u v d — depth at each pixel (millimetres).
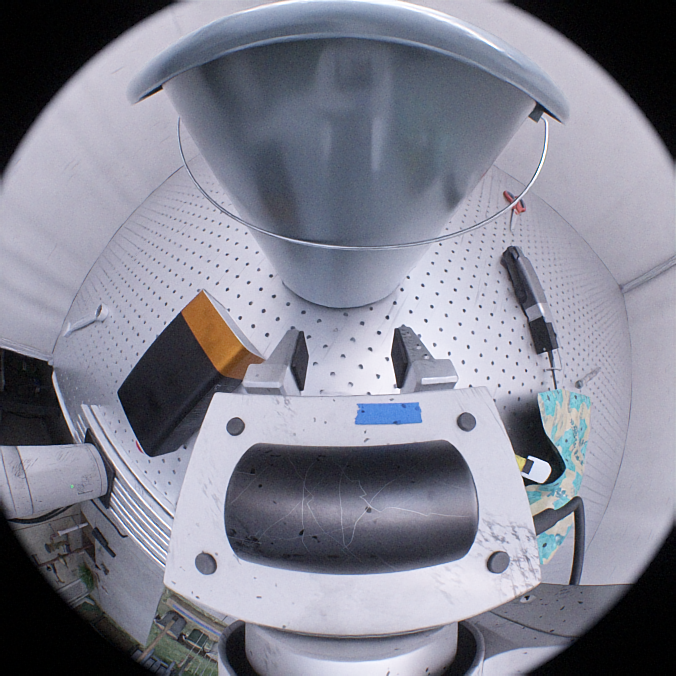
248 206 110
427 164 67
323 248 135
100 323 259
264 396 66
